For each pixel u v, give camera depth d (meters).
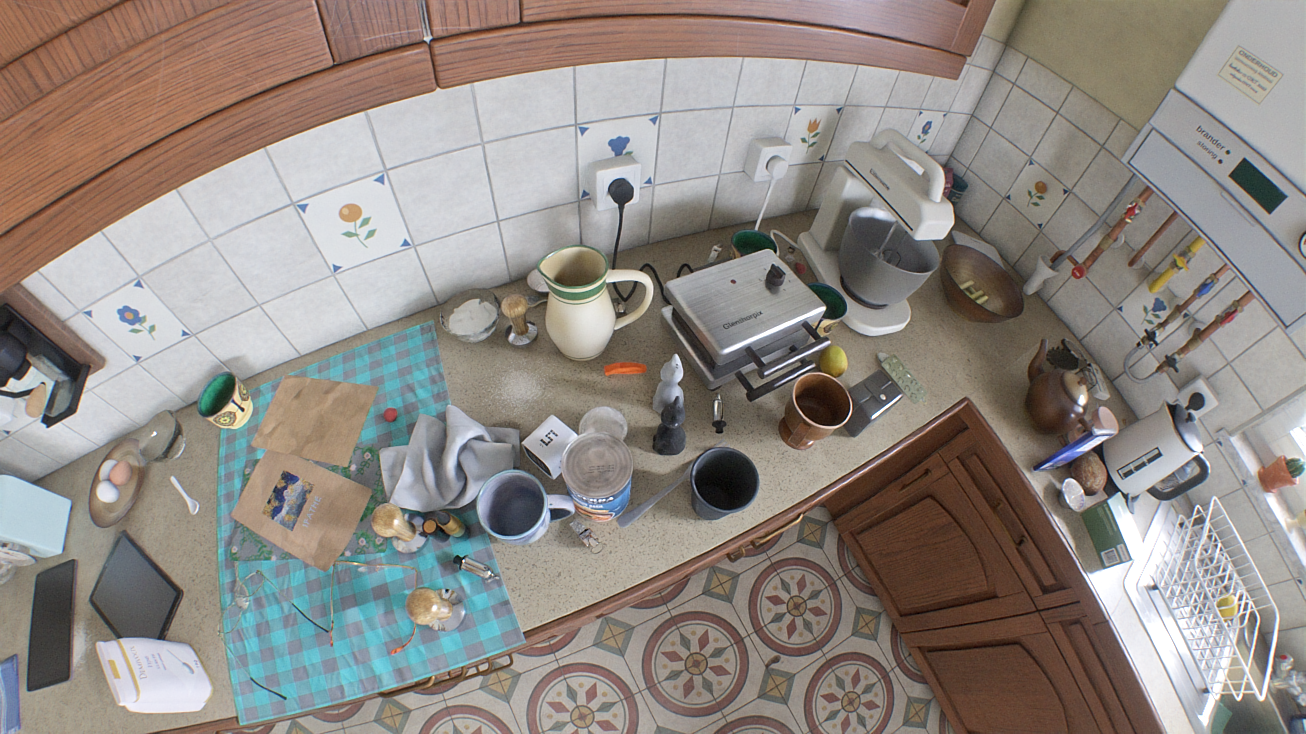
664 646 1.259
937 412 0.740
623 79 0.585
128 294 0.395
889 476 1.098
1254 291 0.334
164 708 0.281
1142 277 0.694
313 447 0.595
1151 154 0.433
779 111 0.753
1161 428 0.543
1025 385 0.803
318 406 0.637
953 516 0.908
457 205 0.635
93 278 0.339
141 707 0.248
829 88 0.745
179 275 0.438
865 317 0.812
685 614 1.321
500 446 0.582
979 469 0.800
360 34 0.178
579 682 1.173
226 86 0.153
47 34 0.067
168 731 0.304
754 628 1.306
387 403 0.656
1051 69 0.706
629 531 0.587
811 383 0.644
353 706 1.015
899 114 0.878
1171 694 0.407
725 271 0.703
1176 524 0.597
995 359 0.835
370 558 0.520
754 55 0.309
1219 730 0.380
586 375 0.722
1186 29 0.377
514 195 0.672
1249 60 0.225
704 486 0.628
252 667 0.398
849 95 0.777
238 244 0.471
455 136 0.542
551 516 0.568
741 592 1.373
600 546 0.572
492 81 0.503
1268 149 0.251
